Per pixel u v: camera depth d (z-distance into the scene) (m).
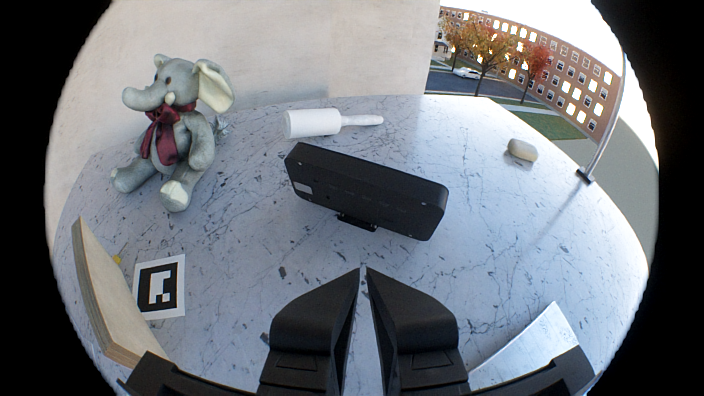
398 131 0.504
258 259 0.260
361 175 0.247
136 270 0.218
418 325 0.062
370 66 1.608
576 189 0.418
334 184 0.269
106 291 0.120
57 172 0.442
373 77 1.678
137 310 0.172
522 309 0.222
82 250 0.115
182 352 0.165
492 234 0.308
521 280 0.252
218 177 0.359
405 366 0.055
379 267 0.265
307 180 0.286
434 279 0.256
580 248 0.288
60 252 0.176
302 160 0.261
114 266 0.186
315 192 0.301
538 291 0.238
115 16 0.291
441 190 0.234
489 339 0.199
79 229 0.129
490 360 0.171
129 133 0.601
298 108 0.562
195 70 0.281
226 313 0.207
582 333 0.179
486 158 0.460
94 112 0.467
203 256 0.252
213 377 0.156
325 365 0.057
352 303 0.114
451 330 0.060
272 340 0.062
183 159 0.323
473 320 0.217
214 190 0.336
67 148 0.444
